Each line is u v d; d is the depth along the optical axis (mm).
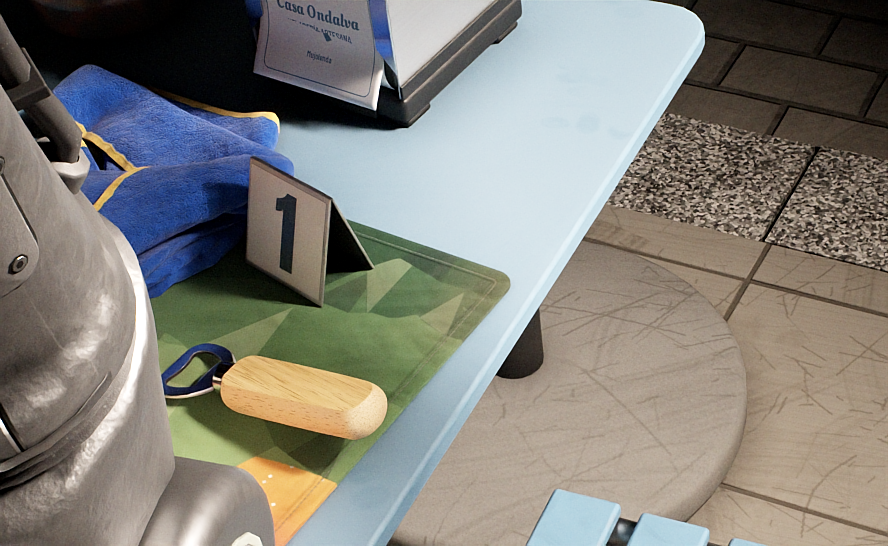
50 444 378
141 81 1097
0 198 329
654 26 1104
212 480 458
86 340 373
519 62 1086
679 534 1214
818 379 1931
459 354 905
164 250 940
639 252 2102
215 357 912
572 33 1105
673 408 1825
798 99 2300
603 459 1778
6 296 349
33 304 356
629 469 1772
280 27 1040
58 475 389
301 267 933
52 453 384
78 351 372
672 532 1216
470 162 1018
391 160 1024
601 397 1826
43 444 377
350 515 832
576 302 1933
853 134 2240
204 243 955
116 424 397
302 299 940
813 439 1868
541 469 1771
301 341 917
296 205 919
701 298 1957
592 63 1080
